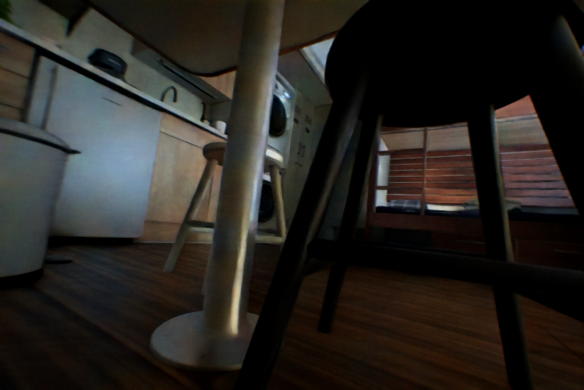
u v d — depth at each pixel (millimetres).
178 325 425
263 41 454
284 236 864
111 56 1579
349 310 647
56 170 641
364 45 283
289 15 598
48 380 285
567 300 232
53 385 278
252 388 216
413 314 672
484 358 456
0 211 543
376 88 362
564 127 197
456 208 2435
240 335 402
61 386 277
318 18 598
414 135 2286
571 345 588
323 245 238
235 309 408
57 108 1154
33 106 1092
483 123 370
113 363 323
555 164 2093
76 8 1541
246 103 438
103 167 1308
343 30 288
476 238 1687
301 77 2846
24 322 413
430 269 200
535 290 177
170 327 418
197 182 1859
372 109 423
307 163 3345
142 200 1482
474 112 376
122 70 1637
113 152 1345
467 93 352
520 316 366
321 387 316
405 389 332
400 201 2223
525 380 365
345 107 271
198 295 636
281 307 230
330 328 490
